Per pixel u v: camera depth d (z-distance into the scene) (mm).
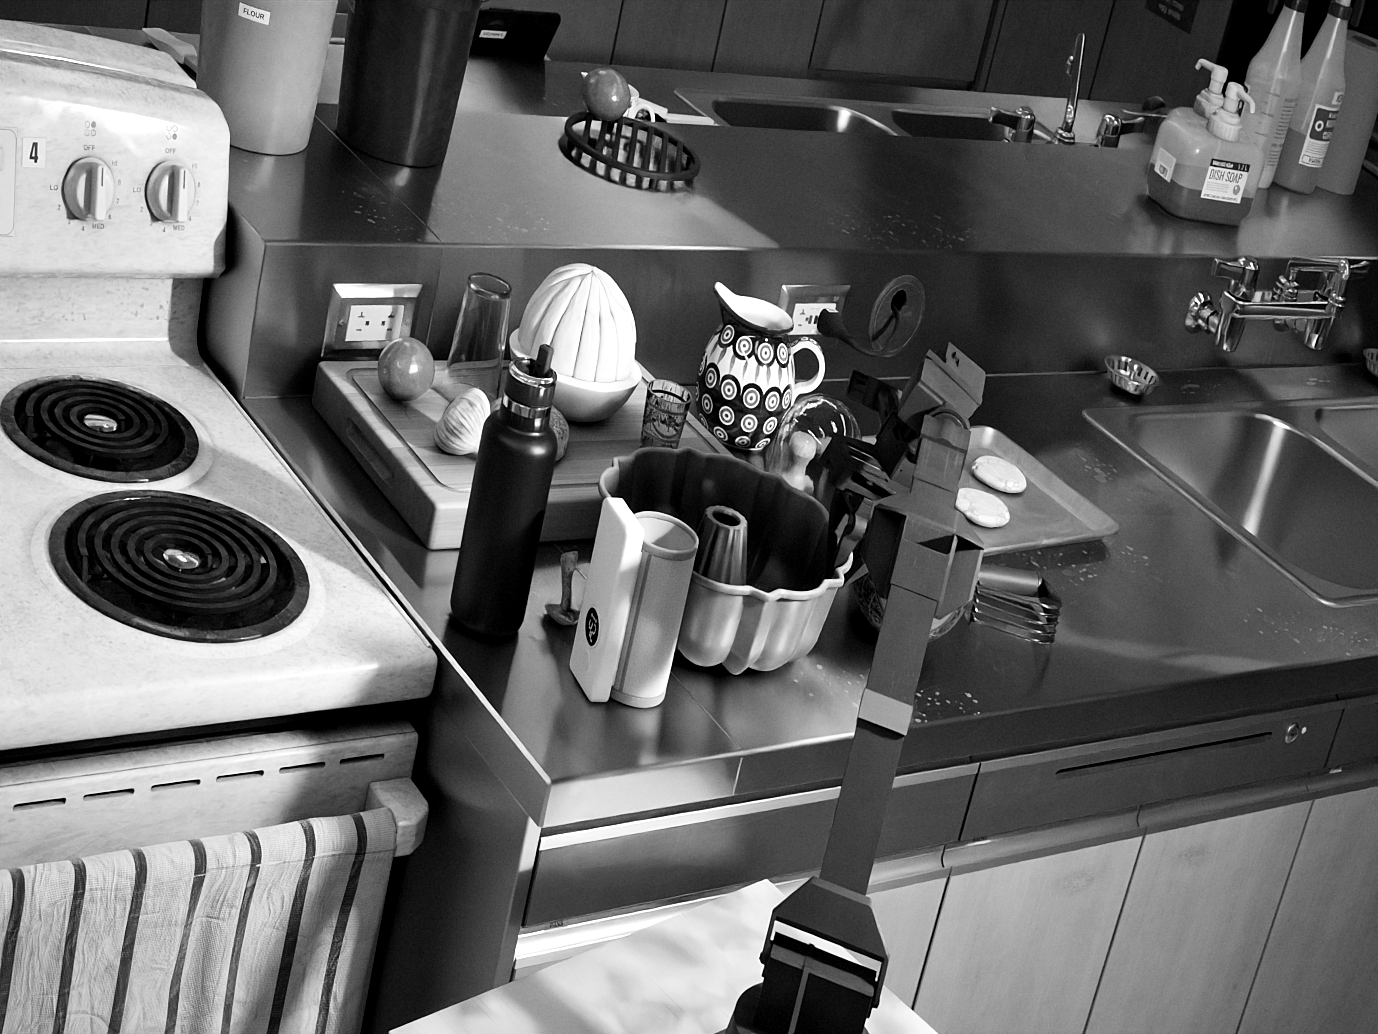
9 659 1963
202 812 2080
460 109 3466
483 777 2129
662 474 2417
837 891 1903
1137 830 2653
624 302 2537
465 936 2165
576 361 2501
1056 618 2539
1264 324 3485
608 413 2542
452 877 2179
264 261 2435
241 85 2594
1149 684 2528
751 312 2754
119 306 2477
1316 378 3552
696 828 2211
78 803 1998
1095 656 2548
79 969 1983
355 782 2172
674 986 2088
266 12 2562
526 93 3618
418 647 2165
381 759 2180
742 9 5587
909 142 3392
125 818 2033
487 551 2179
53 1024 1987
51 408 2374
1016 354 3184
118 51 2488
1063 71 7502
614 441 2541
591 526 2429
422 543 2332
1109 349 3296
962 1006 2584
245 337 2471
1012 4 7671
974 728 2365
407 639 2171
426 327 2589
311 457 2417
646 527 2188
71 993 1986
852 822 1911
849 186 3139
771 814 2267
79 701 1951
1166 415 3231
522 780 2075
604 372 2511
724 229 2856
